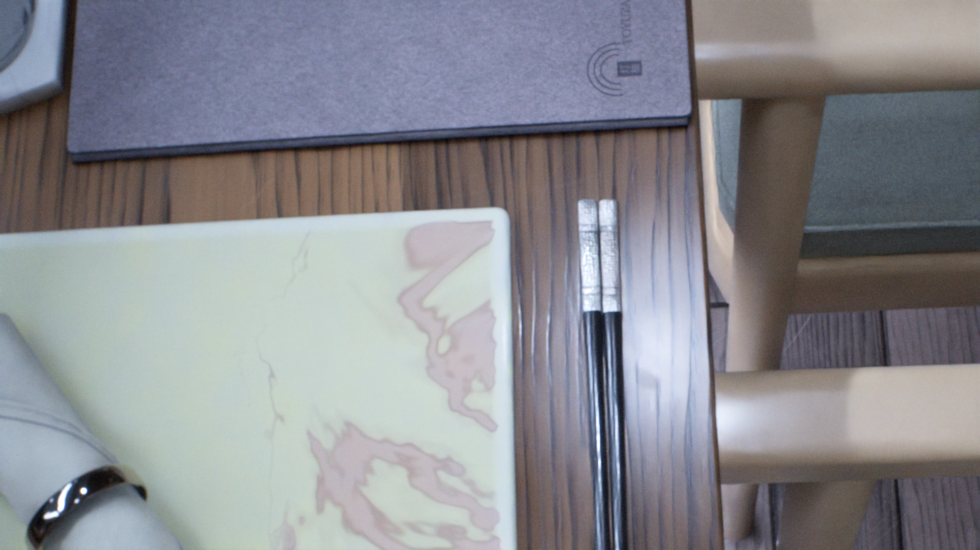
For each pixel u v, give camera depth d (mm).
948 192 1172
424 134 824
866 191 1171
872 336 1625
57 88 830
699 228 816
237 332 787
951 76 949
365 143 828
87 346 785
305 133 822
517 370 795
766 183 1045
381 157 826
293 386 779
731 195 1183
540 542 773
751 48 941
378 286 793
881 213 1172
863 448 878
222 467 769
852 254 1211
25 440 732
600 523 763
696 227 816
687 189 821
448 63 833
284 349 784
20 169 824
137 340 785
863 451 878
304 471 768
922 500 1580
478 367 782
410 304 791
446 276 795
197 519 762
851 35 943
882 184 1172
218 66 832
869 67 944
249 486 766
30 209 818
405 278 794
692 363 797
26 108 833
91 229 802
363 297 792
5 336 755
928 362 1618
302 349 784
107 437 772
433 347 785
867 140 1178
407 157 826
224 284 793
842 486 912
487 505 764
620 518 764
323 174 823
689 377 795
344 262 796
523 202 819
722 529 776
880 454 879
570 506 777
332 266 796
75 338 786
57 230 815
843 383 887
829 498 929
